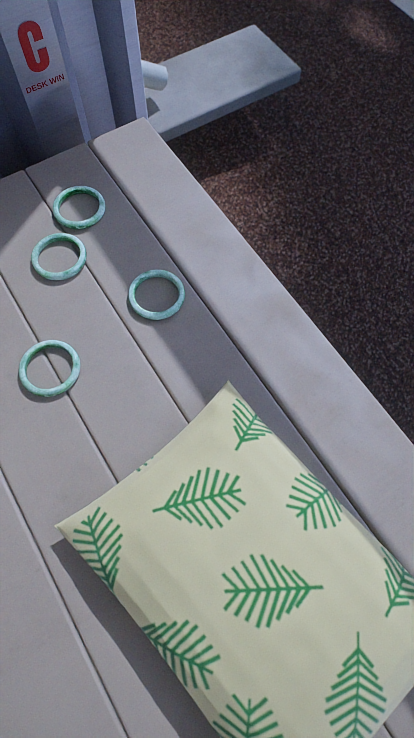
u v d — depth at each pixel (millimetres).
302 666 392
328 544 432
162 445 549
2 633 473
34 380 578
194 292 630
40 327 607
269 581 413
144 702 452
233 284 634
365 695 397
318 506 454
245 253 654
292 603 406
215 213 680
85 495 526
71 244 659
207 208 684
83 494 526
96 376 581
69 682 458
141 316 614
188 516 440
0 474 535
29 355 580
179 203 687
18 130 769
